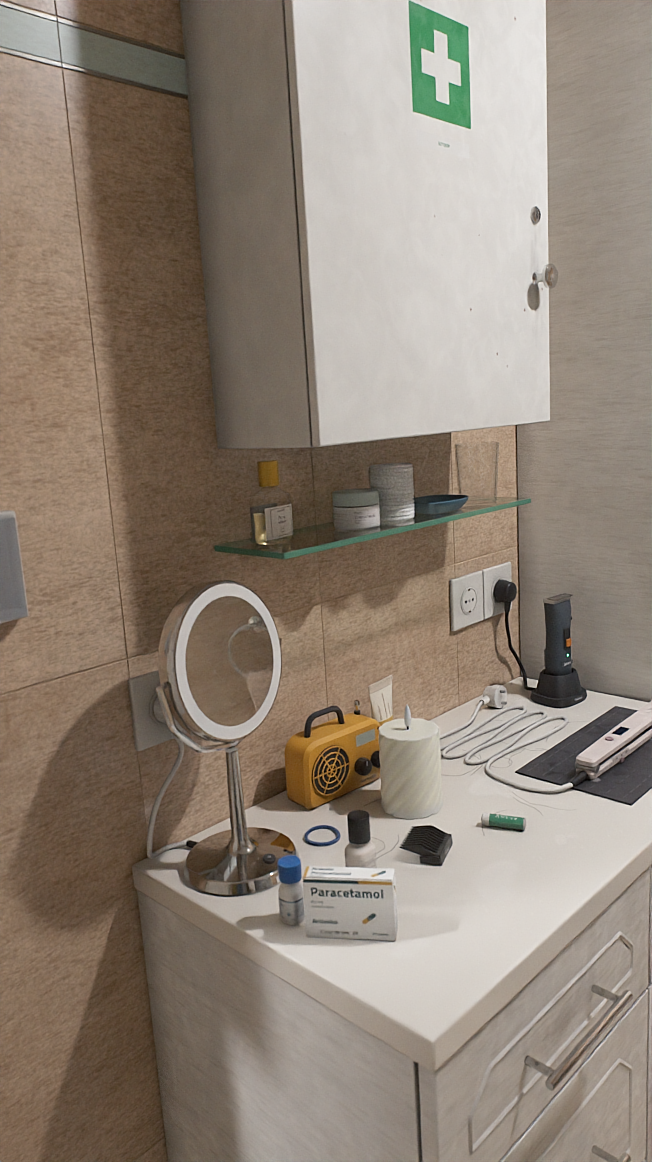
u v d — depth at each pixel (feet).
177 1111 3.280
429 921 2.703
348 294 2.918
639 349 4.181
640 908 3.114
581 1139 2.934
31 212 2.668
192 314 3.135
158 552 3.125
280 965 2.604
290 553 3.035
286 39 2.682
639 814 3.296
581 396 4.435
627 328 4.203
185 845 3.245
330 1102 2.575
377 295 3.022
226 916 2.796
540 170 3.686
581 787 3.530
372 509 3.445
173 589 3.188
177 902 2.967
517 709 4.471
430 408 3.296
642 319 4.144
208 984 2.947
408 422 3.209
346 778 3.582
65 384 2.803
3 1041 2.864
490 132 3.406
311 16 2.685
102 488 2.936
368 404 3.041
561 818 3.303
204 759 3.371
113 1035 3.182
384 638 4.097
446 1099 2.292
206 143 3.005
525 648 4.955
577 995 2.806
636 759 3.763
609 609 4.542
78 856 3.004
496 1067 2.468
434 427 3.325
